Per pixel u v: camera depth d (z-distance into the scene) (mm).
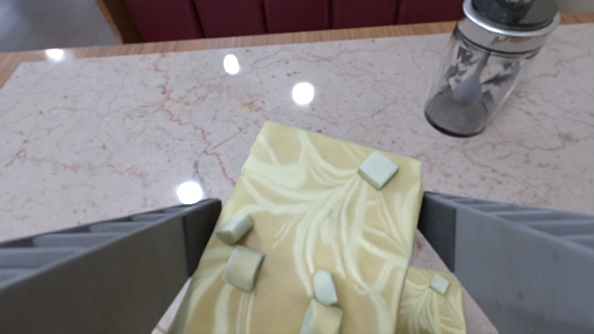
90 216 274
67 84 381
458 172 279
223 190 282
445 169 282
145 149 315
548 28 208
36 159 315
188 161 303
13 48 1782
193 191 283
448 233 79
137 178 295
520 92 332
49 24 1913
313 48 397
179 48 415
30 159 315
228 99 351
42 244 60
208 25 809
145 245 63
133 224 69
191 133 324
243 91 357
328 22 819
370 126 316
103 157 312
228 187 283
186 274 81
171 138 321
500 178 274
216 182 287
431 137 304
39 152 320
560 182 268
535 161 282
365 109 330
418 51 382
